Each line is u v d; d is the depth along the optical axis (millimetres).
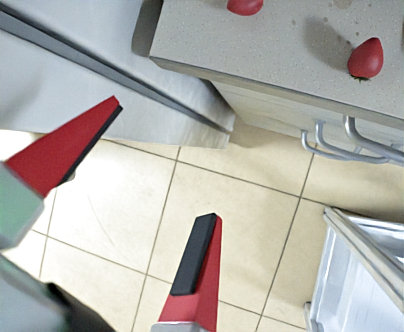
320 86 238
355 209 1084
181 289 90
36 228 1328
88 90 238
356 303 859
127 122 318
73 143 69
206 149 1171
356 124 447
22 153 59
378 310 849
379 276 516
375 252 567
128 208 1241
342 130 550
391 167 1054
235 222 1165
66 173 68
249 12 228
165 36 258
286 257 1137
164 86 385
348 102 235
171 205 1208
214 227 105
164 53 259
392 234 926
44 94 194
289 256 1135
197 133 620
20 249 1351
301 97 248
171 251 1218
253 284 1165
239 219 1162
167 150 1199
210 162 1171
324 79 237
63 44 214
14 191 53
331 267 965
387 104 229
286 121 659
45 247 1327
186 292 88
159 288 1236
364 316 857
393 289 458
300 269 1130
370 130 461
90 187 1268
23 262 1352
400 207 1055
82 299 1305
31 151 60
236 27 247
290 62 241
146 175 1220
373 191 1069
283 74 242
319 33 236
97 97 253
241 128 1143
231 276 1179
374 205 1071
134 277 1253
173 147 1194
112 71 286
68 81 213
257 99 483
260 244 1152
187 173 1190
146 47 309
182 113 493
